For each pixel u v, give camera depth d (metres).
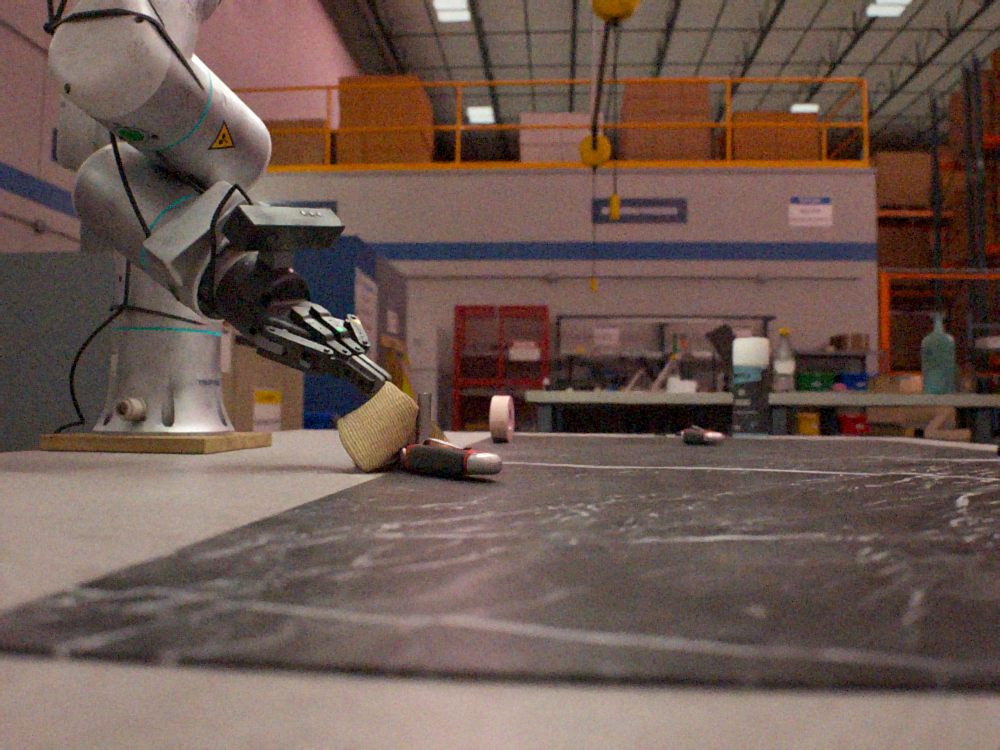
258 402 3.638
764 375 1.434
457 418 8.338
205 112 0.686
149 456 0.784
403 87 9.748
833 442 1.293
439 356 8.603
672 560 0.265
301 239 0.701
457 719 0.132
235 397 3.380
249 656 0.157
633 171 9.044
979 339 8.482
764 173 8.946
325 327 0.704
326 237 0.728
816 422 8.209
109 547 0.284
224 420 0.931
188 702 0.137
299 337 0.661
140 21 0.613
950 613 0.194
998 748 0.119
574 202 9.093
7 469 0.602
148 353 0.871
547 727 0.129
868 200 8.849
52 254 2.632
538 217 9.117
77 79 0.606
